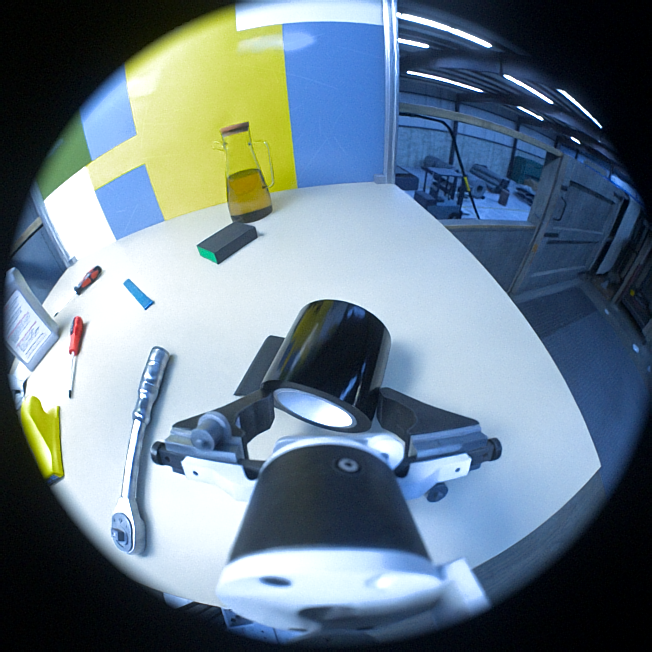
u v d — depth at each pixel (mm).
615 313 1271
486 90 8205
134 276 414
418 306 316
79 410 207
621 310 1288
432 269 369
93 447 177
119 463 172
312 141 551
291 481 57
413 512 158
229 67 337
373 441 84
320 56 362
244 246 440
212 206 623
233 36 265
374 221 481
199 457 92
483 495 156
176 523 142
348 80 426
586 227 1081
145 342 292
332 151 582
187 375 257
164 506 152
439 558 123
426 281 350
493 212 10000
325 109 485
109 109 279
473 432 104
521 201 11947
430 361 260
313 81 418
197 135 457
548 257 1239
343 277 361
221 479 81
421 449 97
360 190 615
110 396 230
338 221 485
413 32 3021
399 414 151
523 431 190
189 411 227
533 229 1076
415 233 446
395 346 276
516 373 237
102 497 137
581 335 1163
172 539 129
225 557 127
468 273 362
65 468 141
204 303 339
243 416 138
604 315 1268
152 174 490
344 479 57
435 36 2967
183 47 242
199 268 403
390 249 408
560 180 768
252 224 503
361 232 450
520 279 1319
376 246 415
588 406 827
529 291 1483
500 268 1274
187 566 112
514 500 144
